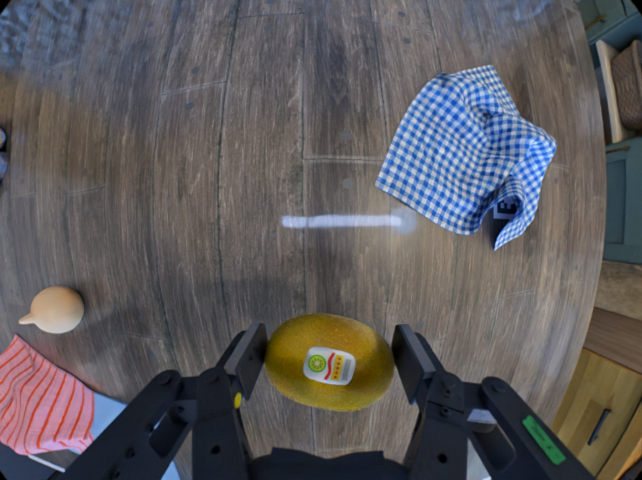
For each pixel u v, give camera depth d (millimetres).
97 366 219
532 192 208
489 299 234
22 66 158
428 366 65
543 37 198
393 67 199
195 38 182
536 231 229
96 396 221
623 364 292
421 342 85
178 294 214
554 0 189
